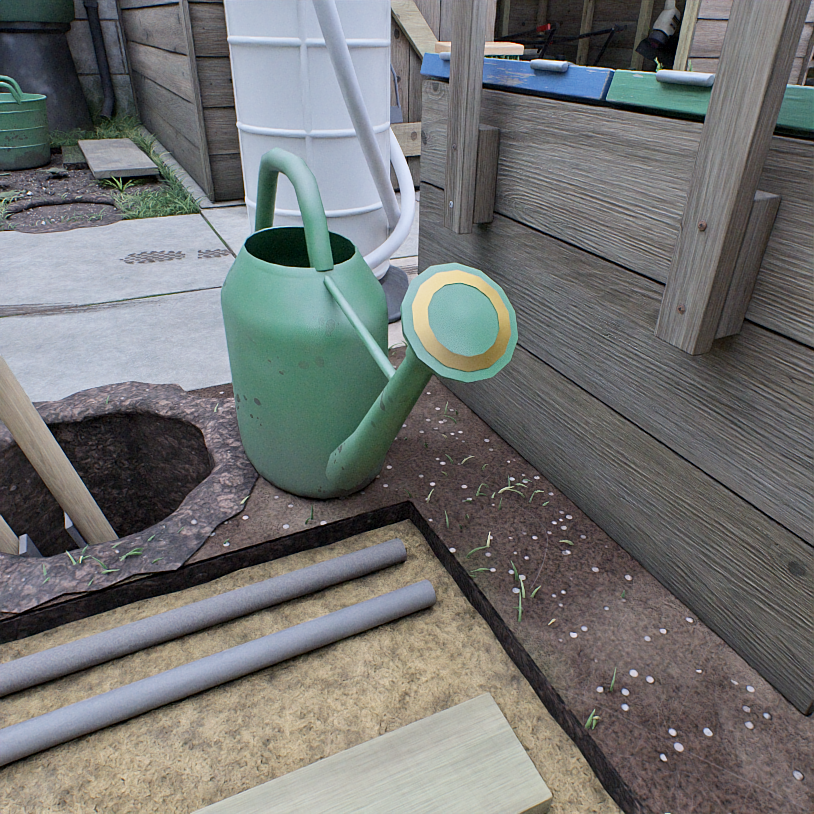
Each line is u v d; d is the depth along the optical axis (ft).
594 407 2.104
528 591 1.964
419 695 1.765
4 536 2.382
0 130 7.361
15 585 1.932
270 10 2.977
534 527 2.218
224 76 5.586
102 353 3.316
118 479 3.018
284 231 2.399
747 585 1.694
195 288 4.146
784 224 1.394
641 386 1.890
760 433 1.560
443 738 1.584
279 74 3.109
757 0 1.198
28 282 4.179
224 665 1.753
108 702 1.645
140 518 3.170
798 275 1.390
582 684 1.693
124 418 2.888
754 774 1.497
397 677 1.814
